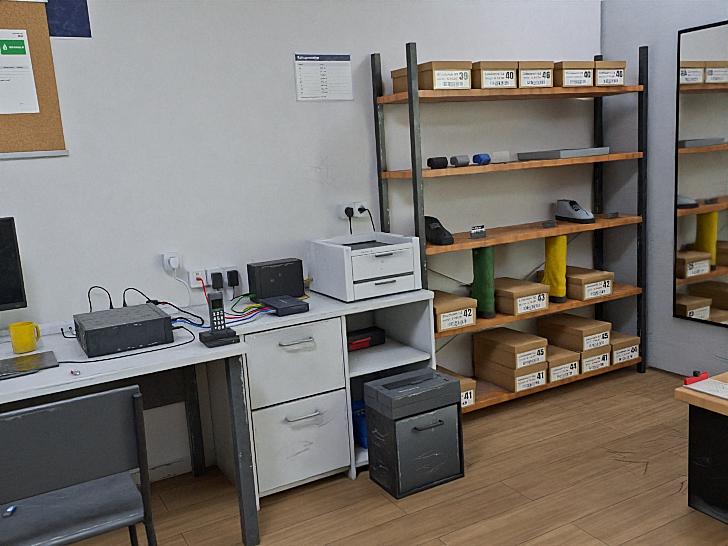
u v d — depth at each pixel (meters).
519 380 3.506
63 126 2.684
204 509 2.745
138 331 2.351
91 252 2.787
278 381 2.682
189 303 2.921
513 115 3.749
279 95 3.092
